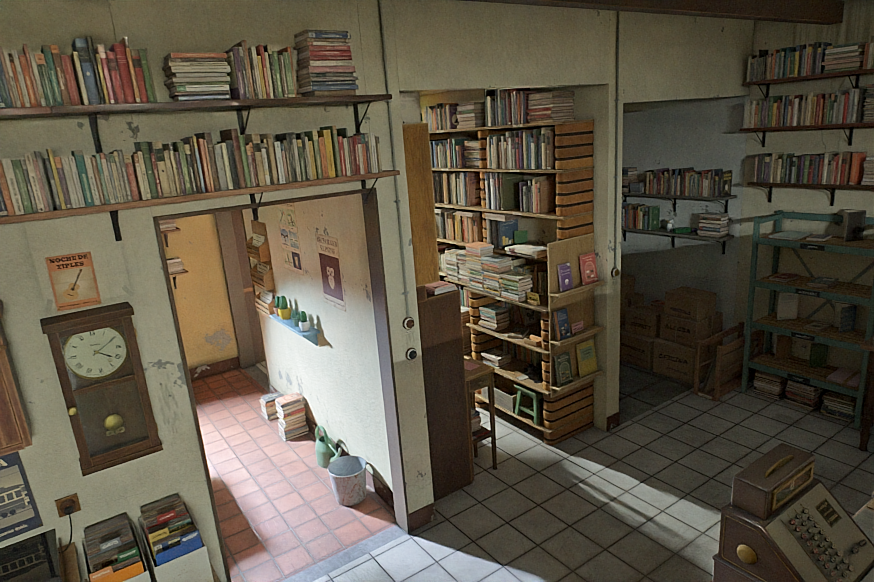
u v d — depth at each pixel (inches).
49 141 92.19
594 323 184.65
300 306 186.97
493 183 191.09
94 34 92.95
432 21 126.76
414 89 127.33
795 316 200.94
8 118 87.59
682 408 201.77
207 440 205.08
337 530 152.95
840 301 192.08
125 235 100.69
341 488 160.52
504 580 131.87
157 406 108.94
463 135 218.17
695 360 207.78
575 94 171.59
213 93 97.45
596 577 130.68
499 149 186.19
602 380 187.04
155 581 102.04
